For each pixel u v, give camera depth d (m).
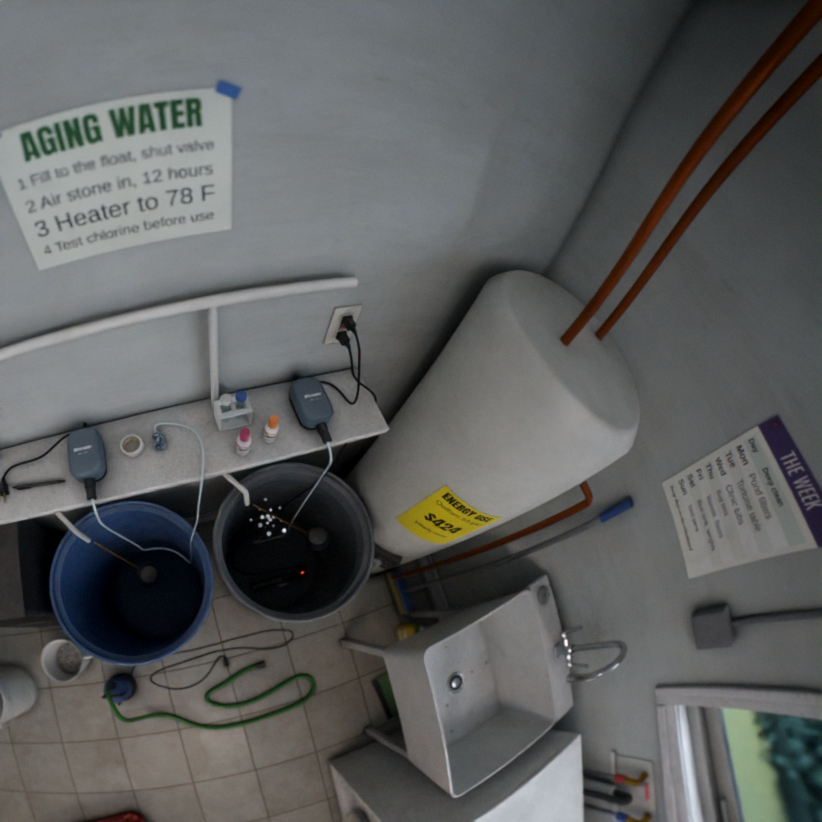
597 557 0.624
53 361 0.657
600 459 0.403
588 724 0.491
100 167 0.365
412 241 0.558
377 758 1.104
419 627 1.365
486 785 0.555
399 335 0.828
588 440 0.396
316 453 1.426
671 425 0.348
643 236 0.187
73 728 1.417
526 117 0.273
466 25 0.159
